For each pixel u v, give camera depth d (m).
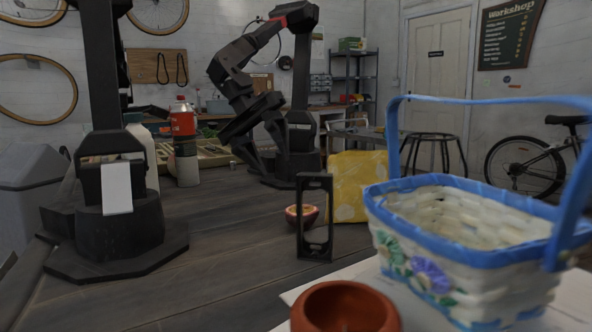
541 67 2.971
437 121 4.020
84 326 0.330
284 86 4.373
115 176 0.458
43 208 0.537
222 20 3.805
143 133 0.678
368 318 0.306
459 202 0.417
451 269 0.278
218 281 0.410
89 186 0.456
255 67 4.117
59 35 3.037
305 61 0.813
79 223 0.443
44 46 2.999
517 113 3.169
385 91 4.694
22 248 1.859
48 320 0.345
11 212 1.824
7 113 2.867
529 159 3.127
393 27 4.414
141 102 3.520
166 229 0.549
